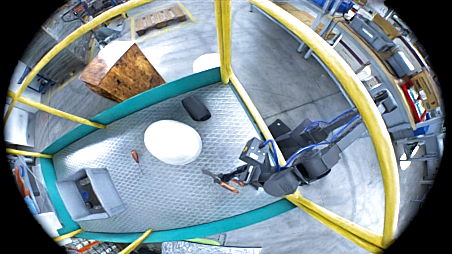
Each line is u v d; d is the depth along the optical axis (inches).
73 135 25.14
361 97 4.55
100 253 26.76
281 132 56.83
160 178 25.87
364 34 28.53
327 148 13.42
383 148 4.07
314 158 12.59
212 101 29.20
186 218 23.85
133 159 26.76
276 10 5.83
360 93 4.55
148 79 47.48
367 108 4.45
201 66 50.11
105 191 21.50
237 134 27.60
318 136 25.88
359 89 4.56
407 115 25.73
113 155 26.97
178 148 22.08
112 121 28.73
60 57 49.00
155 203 24.60
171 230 22.86
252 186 15.85
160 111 28.98
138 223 23.26
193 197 24.96
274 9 5.87
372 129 4.45
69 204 18.69
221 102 29.12
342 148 12.86
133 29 76.71
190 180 25.76
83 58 65.94
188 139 23.37
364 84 54.01
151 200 24.75
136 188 25.32
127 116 28.94
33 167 29.84
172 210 24.28
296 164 13.22
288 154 54.75
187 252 23.12
